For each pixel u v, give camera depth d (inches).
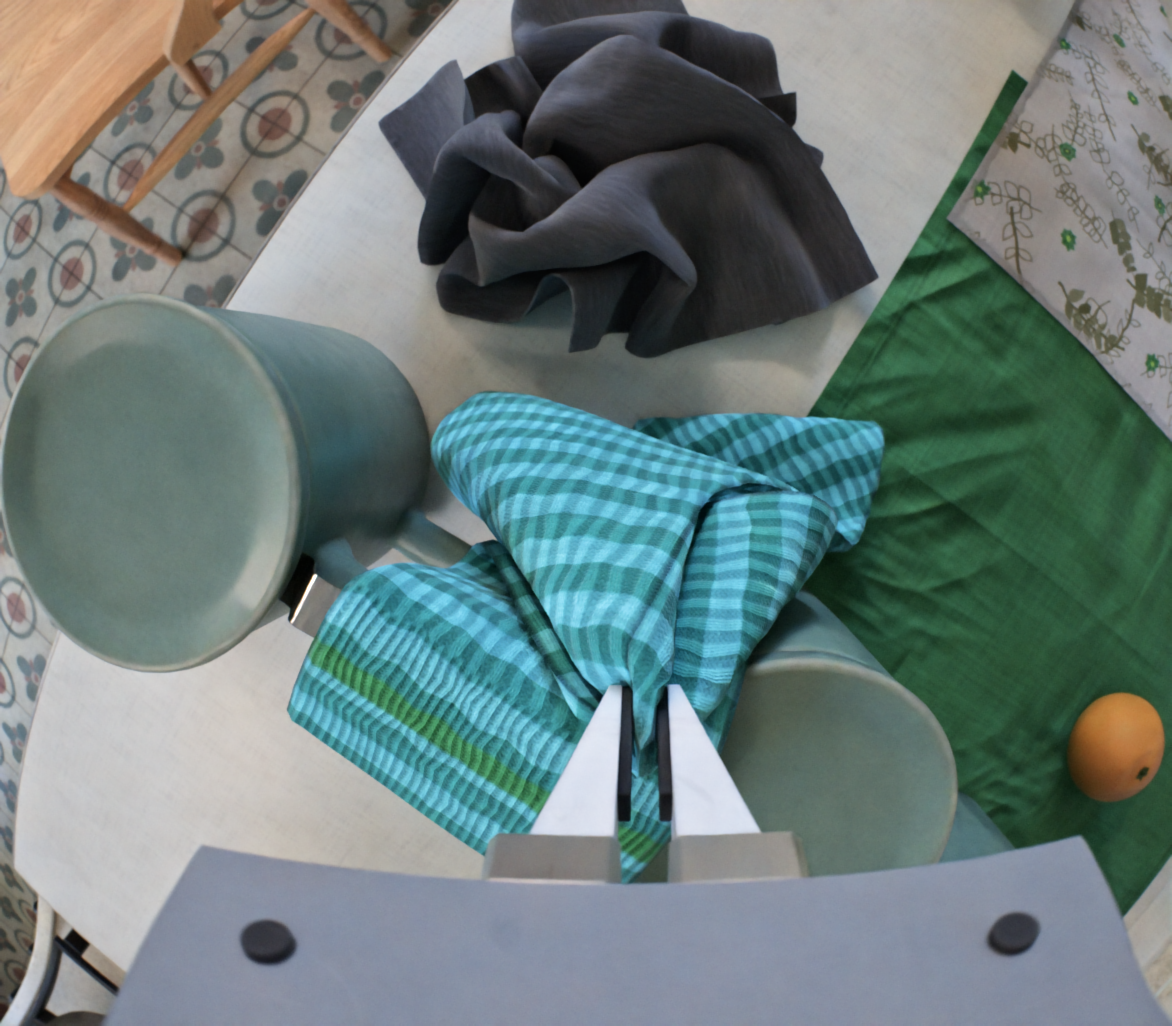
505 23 10.31
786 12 10.40
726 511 7.10
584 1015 2.42
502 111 10.34
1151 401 11.12
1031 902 2.68
